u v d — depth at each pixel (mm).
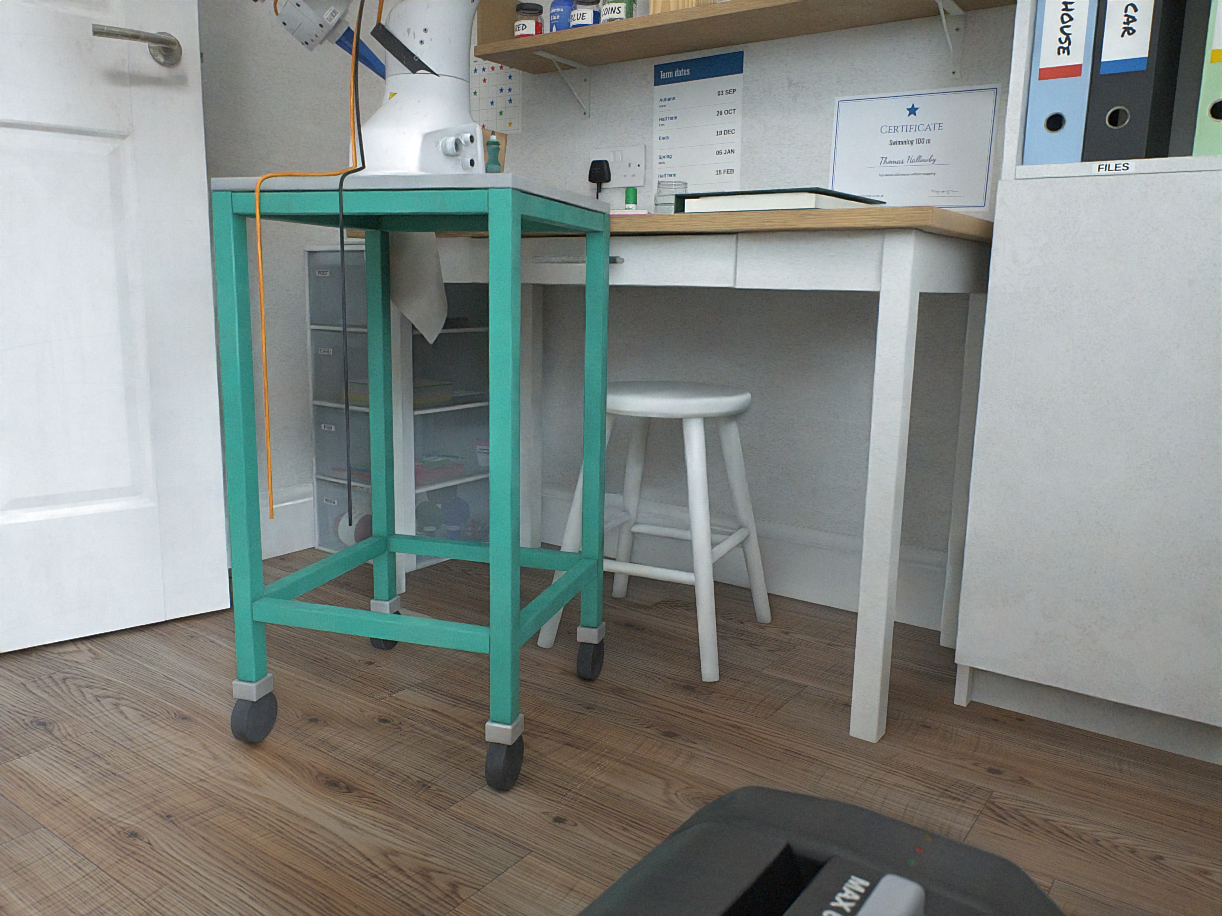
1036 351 1291
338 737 1299
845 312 1790
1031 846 1075
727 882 407
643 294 2051
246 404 1199
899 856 423
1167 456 1216
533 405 2171
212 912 936
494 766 1143
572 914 944
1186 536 1215
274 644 1624
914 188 1684
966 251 1421
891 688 1495
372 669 1528
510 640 1131
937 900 393
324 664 1544
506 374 1075
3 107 1434
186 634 1662
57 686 1442
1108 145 1249
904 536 1781
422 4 1175
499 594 1125
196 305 1653
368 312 1505
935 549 1747
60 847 1037
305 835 1068
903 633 1737
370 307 1503
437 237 1690
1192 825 1125
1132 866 1042
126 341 1595
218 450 1714
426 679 1494
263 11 1968
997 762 1266
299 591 1339
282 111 2032
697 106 1914
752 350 1915
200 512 1710
